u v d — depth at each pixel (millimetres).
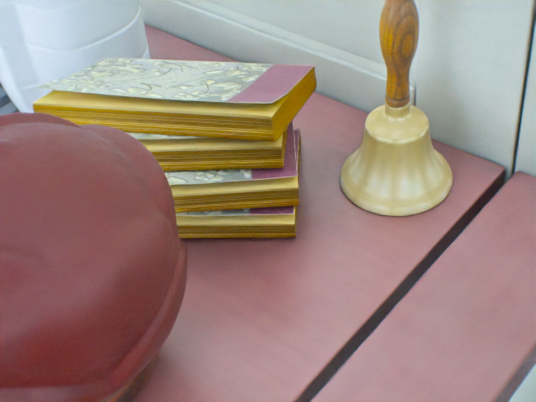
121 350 437
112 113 572
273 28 745
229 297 577
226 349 545
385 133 602
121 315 418
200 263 602
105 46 692
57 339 405
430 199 620
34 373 421
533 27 576
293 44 733
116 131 484
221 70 627
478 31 600
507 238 595
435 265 582
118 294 412
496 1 578
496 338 534
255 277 588
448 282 570
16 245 403
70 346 410
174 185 587
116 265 411
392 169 611
